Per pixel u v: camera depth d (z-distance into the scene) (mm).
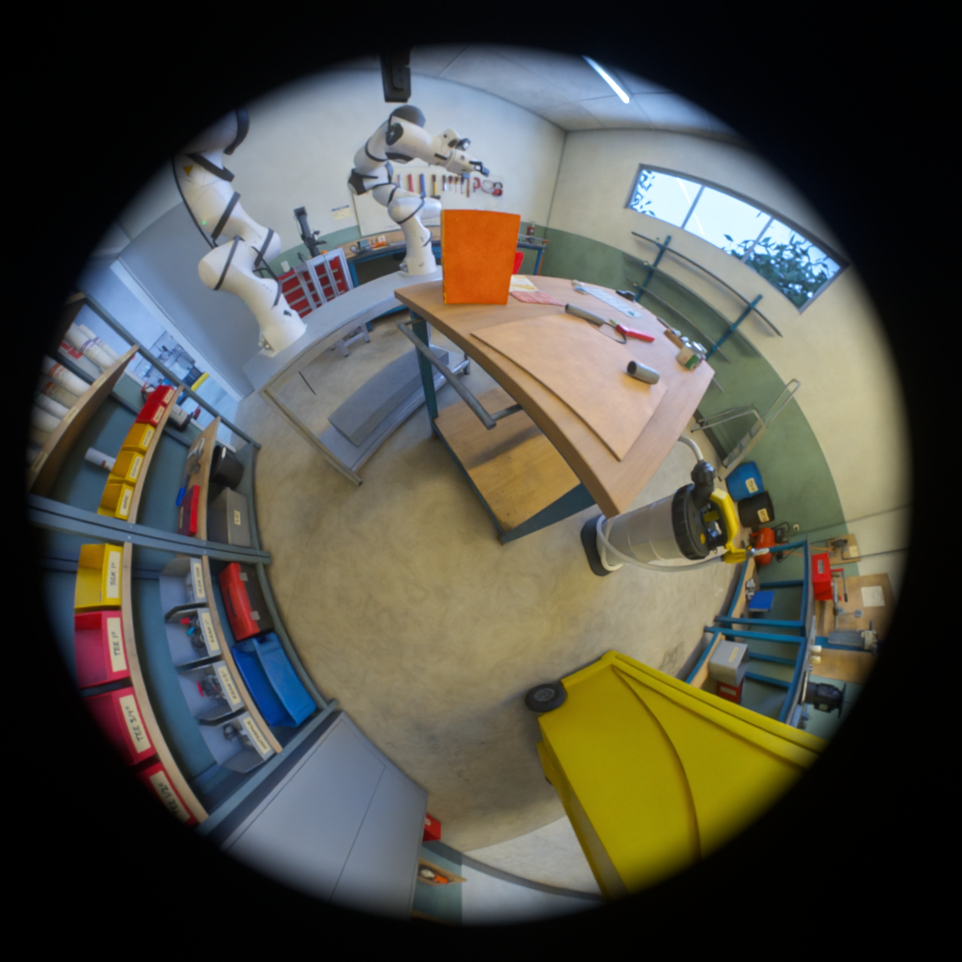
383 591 860
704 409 1307
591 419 225
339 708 551
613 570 861
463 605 857
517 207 1007
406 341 1539
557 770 238
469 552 949
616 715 315
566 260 1616
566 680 649
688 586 836
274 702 354
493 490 870
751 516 855
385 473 1075
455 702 649
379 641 761
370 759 356
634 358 309
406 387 1014
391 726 548
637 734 190
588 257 1345
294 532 923
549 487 884
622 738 206
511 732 559
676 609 785
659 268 786
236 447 1124
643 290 1140
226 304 519
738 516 1037
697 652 610
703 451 1304
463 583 896
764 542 666
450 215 150
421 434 1167
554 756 264
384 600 844
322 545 915
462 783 361
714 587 799
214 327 567
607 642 760
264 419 1230
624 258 1009
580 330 323
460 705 642
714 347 757
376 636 770
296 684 460
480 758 471
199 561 346
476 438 957
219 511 710
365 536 951
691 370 379
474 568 923
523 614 844
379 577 883
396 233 998
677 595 822
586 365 269
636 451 218
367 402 943
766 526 755
